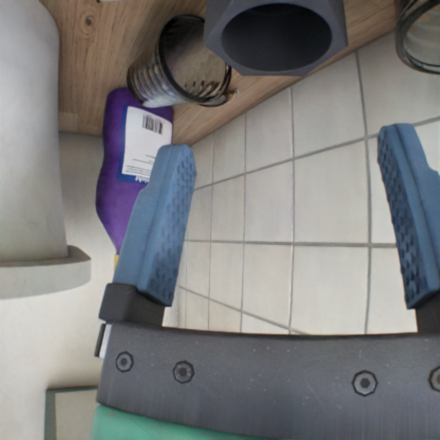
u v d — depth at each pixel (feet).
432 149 0.647
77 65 0.994
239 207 1.444
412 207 0.221
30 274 0.449
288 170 1.146
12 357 1.492
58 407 1.395
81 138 1.785
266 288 1.225
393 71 0.738
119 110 1.168
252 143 1.372
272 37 0.697
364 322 0.808
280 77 1.102
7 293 0.408
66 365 1.662
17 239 0.495
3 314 1.491
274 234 1.202
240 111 1.454
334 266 0.924
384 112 0.774
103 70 1.048
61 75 1.054
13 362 1.492
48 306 1.638
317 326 0.963
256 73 0.700
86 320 1.755
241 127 1.465
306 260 1.037
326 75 0.974
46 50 0.659
